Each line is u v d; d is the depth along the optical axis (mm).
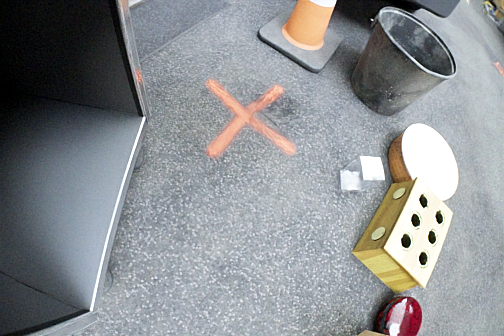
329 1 704
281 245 515
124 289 423
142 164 583
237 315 423
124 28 293
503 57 1368
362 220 559
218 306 430
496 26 1833
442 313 412
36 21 288
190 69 761
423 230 447
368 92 732
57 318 203
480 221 572
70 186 375
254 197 572
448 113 825
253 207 559
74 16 280
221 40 850
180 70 755
